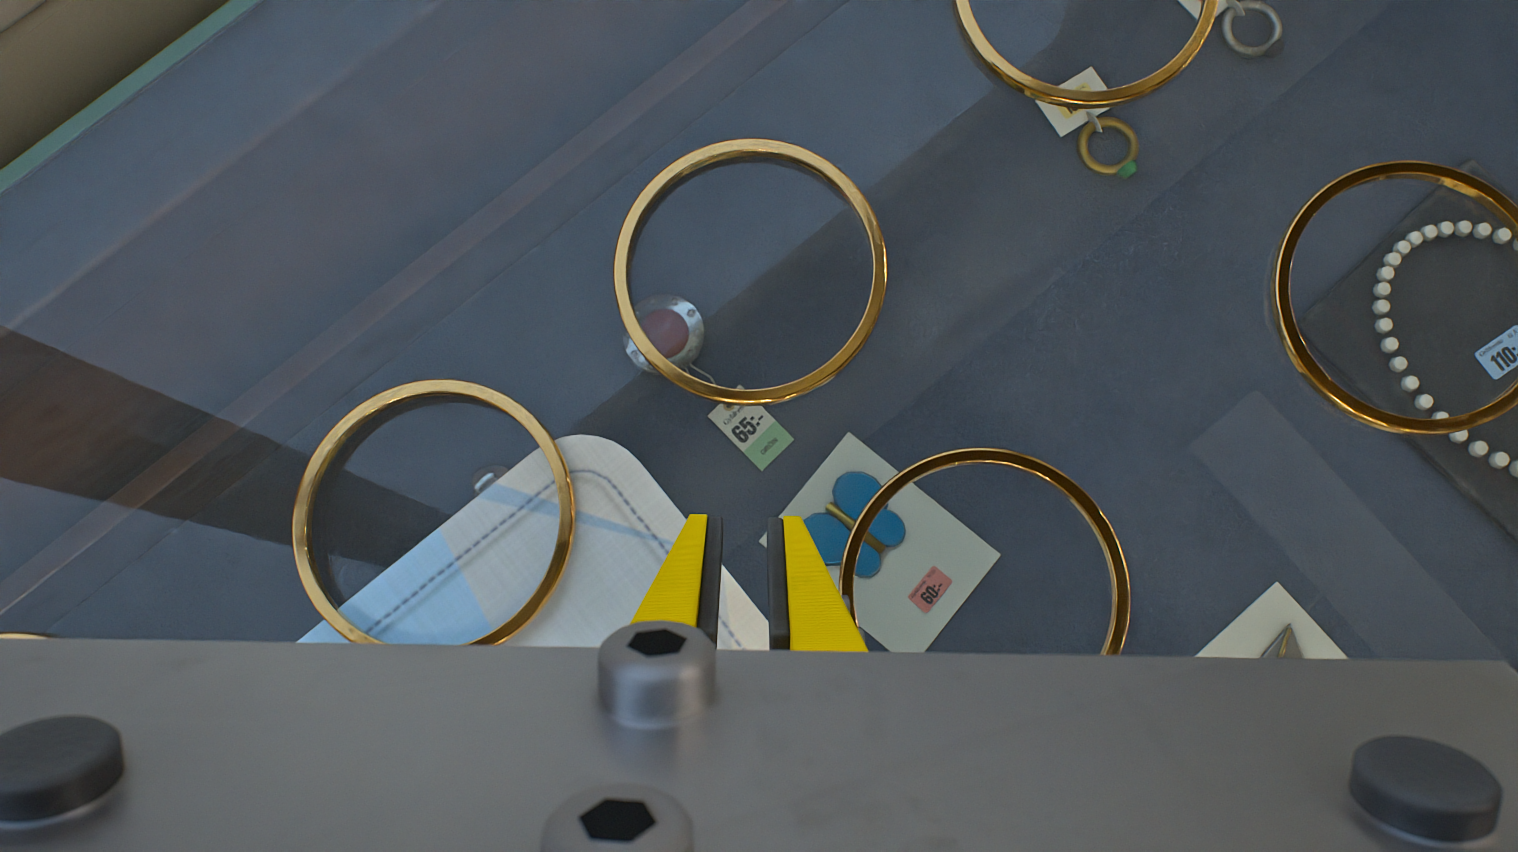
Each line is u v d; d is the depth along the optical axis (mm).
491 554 319
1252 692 66
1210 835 54
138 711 62
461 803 55
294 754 59
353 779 57
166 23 374
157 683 65
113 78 377
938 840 53
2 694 63
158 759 58
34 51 349
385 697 64
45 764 54
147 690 64
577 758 59
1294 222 326
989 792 57
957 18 343
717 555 145
